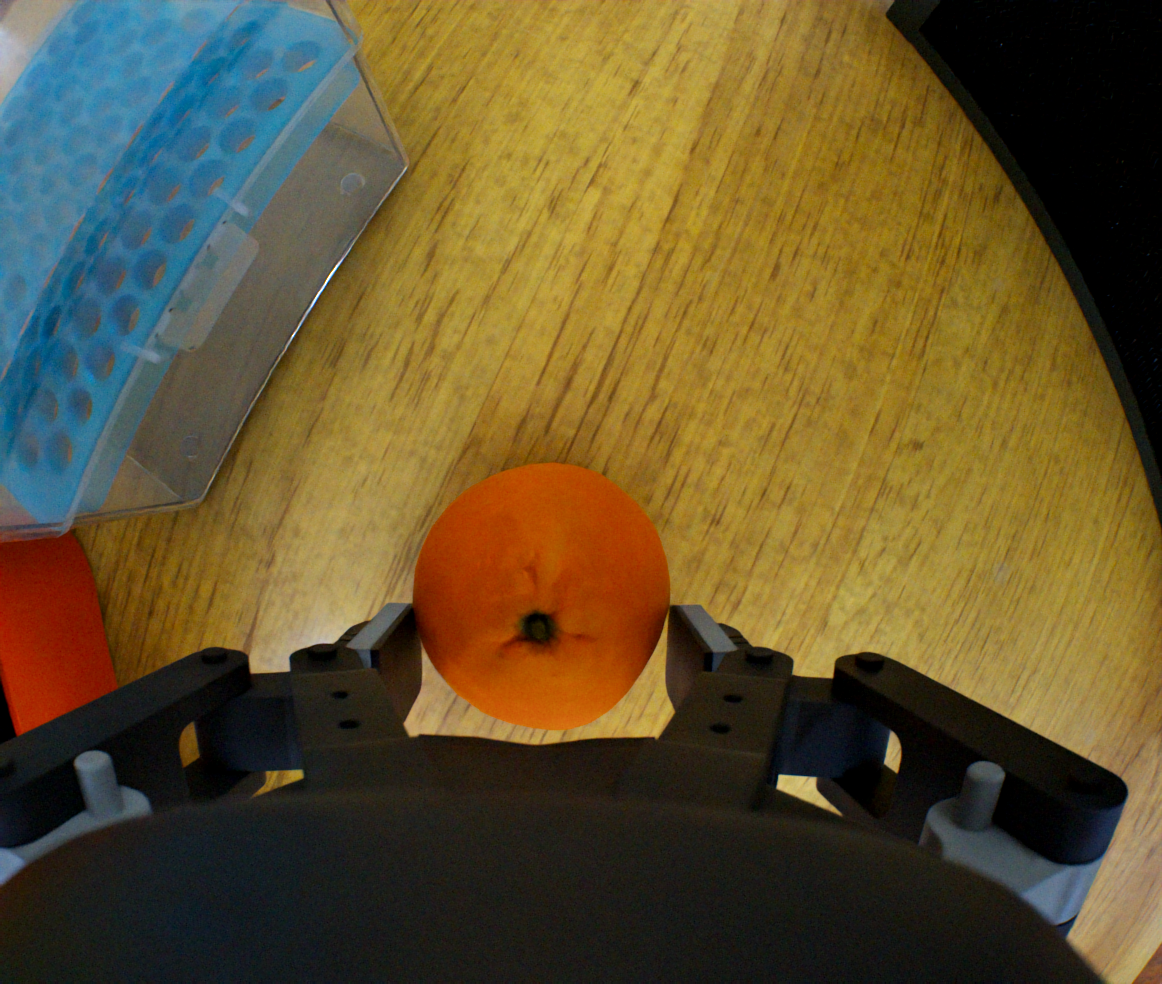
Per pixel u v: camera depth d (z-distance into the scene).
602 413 0.166
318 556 0.170
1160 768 0.161
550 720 0.126
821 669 0.166
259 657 0.172
